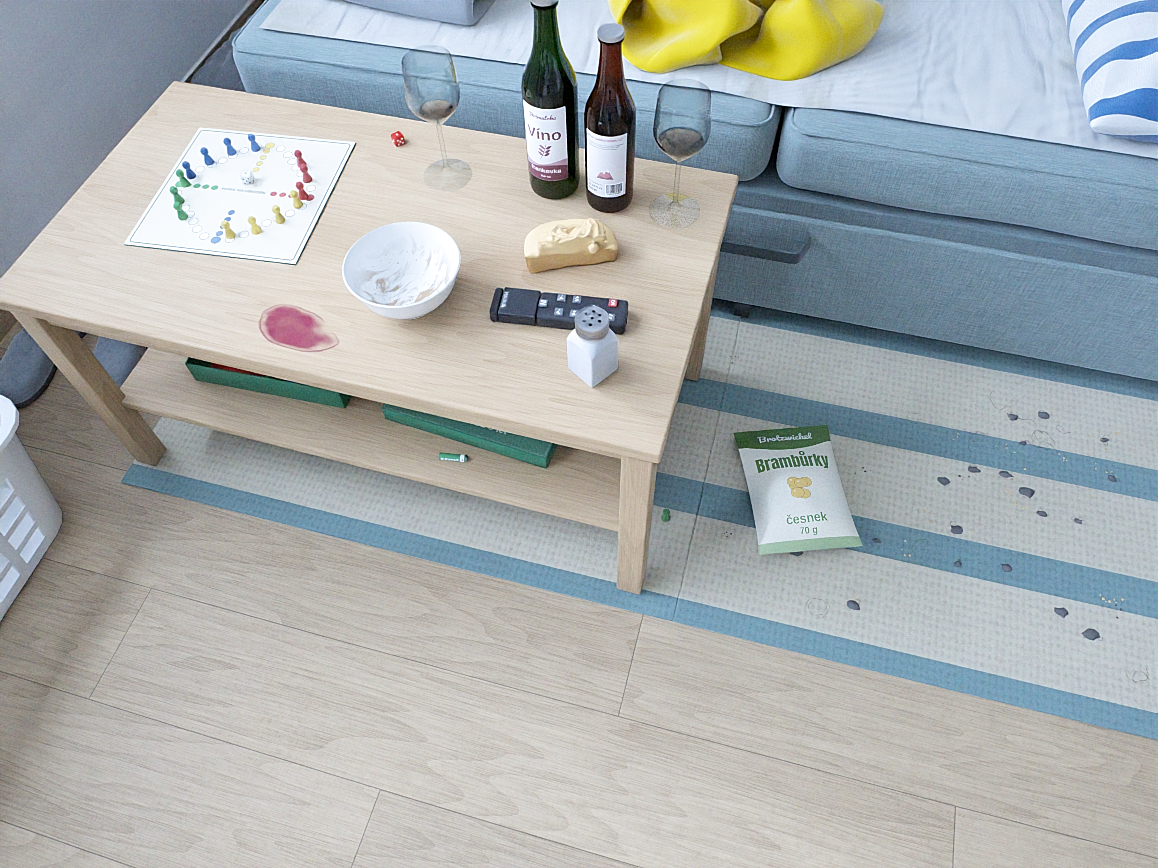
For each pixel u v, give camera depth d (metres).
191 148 1.330
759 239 1.520
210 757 1.271
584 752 1.262
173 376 1.444
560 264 1.163
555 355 1.090
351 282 1.097
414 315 1.084
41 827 1.223
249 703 1.314
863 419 1.561
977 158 1.295
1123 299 1.411
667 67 1.396
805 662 1.326
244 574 1.433
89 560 1.454
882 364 1.628
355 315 1.136
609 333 1.017
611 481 1.310
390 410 1.356
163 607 1.404
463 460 1.328
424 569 1.429
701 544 1.435
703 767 1.245
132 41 1.907
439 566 1.431
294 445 1.362
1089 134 1.297
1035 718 1.269
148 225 1.238
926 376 1.610
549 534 1.453
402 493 1.504
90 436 1.594
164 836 1.213
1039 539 1.421
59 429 1.605
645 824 1.206
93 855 1.201
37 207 1.754
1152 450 1.509
